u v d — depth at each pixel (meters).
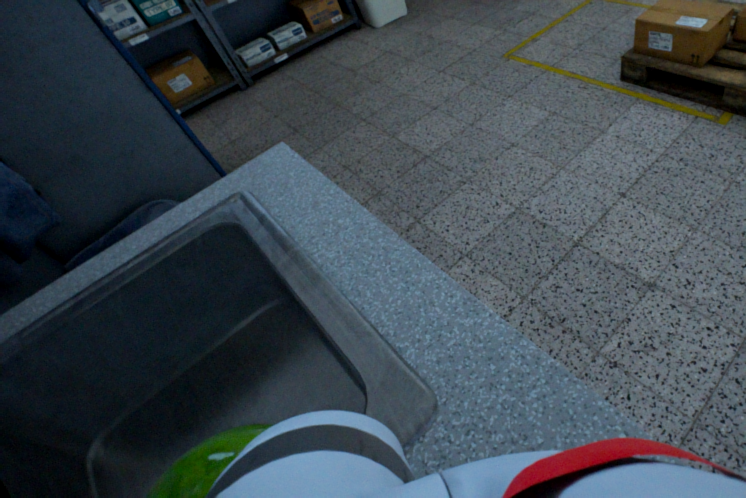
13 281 0.892
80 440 0.555
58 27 1.048
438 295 0.443
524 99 2.316
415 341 0.411
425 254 1.675
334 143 2.340
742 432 1.079
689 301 1.350
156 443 0.558
